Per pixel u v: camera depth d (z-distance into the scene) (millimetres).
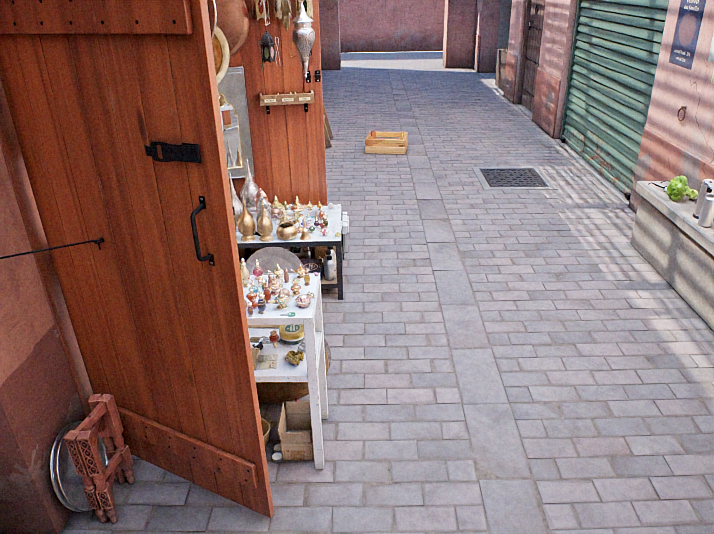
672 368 2538
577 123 5582
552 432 2199
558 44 5799
